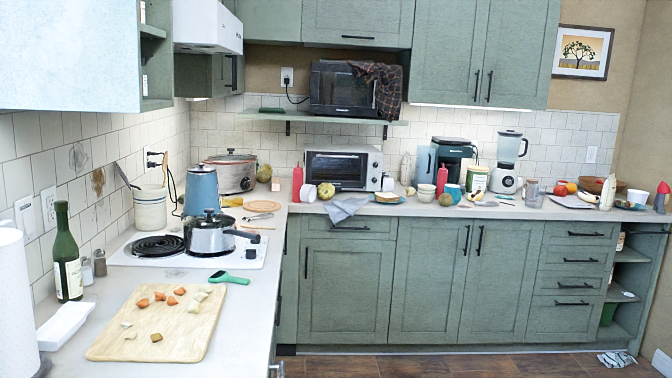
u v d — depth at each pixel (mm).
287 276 2275
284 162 2714
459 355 2525
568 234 2345
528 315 2442
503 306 2420
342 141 2709
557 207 2365
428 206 2247
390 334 2400
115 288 1217
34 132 1072
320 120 2261
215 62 1741
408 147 2748
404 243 2278
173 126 2276
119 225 1625
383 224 2254
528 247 2337
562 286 2360
